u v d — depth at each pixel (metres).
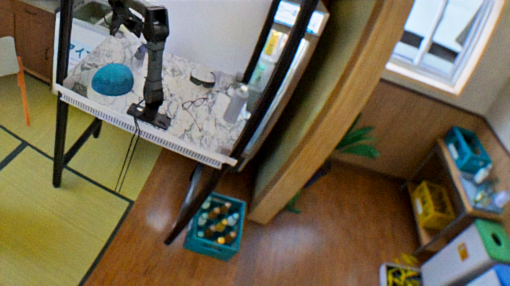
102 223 1.499
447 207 0.869
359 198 1.425
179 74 1.469
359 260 0.972
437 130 1.175
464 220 0.642
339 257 1.052
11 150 1.948
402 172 1.398
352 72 0.985
